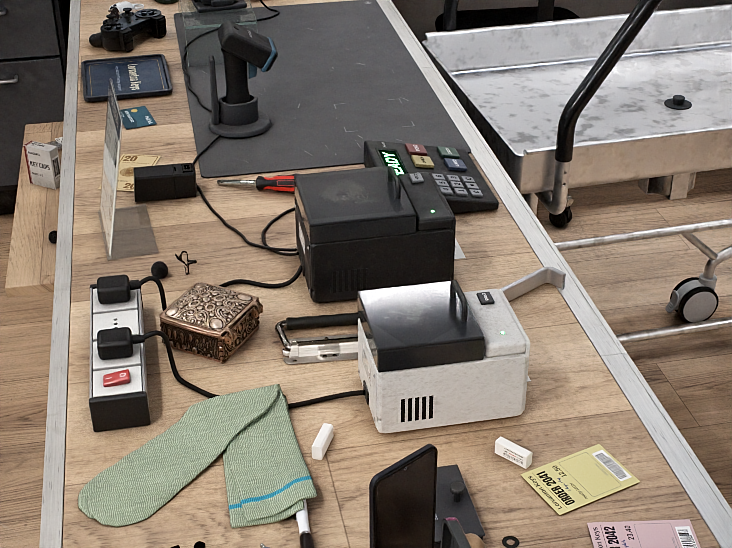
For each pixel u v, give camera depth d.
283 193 1.791
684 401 2.664
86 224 1.711
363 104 2.074
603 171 2.064
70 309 1.528
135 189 1.751
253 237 1.676
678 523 1.173
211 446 1.271
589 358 1.419
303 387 1.372
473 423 1.314
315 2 2.559
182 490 1.222
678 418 2.612
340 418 1.323
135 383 1.308
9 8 3.075
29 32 3.118
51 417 1.327
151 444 1.275
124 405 1.291
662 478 1.233
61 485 1.230
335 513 1.191
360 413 1.330
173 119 2.030
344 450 1.275
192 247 1.652
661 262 3.188
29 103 3.221
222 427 1.289
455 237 1.672
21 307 3.015
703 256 3.214
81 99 2.107
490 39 2.515
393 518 1.036
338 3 2.544
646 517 1.184
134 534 1.167
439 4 3.925
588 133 2.264
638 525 1.171
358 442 1.286
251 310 1.440
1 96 3.195
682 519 1.181
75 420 1.322
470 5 3.948
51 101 3.230
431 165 1.785
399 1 3.891
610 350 1.433
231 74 1.930
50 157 2.360
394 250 1.496
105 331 1.352
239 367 1.407
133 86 2.142
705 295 2.886
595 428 1.305
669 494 1.212
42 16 3.103
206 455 1.259
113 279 1.449
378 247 1.489
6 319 2.968
